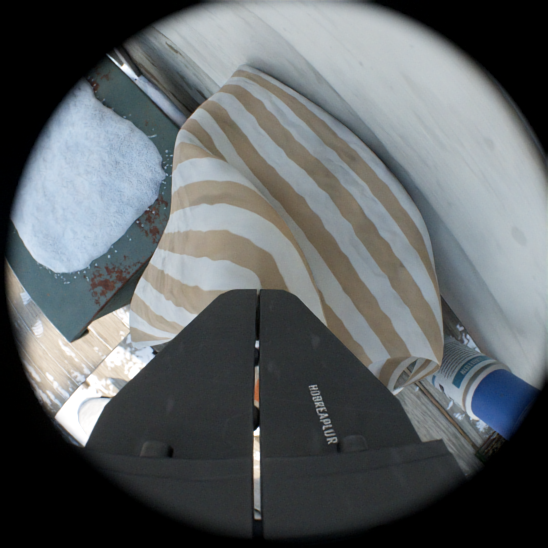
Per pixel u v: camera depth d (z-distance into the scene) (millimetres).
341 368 66
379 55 129
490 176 134
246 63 245
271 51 204
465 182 153
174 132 403
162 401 52
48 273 403
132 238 415
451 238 220
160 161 404
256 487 276
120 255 415
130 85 385
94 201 374
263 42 200
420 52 110
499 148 117
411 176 189
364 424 51
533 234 135
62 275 407
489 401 158
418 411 287
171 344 70
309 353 71
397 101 146
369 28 118
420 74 120
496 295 206
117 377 245
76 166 362
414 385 282
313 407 54
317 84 200
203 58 323
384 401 57
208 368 63
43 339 956
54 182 358
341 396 58
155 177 401
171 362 64
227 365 64
